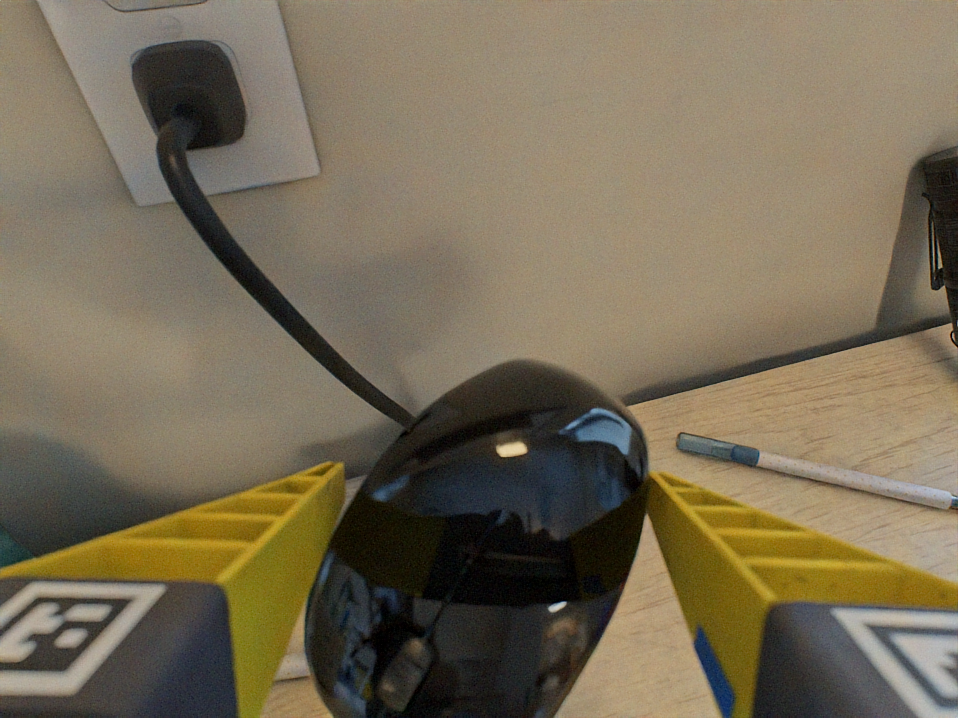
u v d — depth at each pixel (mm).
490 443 126
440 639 121
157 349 273
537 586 118
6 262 234
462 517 122
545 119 257
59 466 298
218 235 161
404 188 258
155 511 334
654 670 244
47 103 206
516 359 153
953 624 77
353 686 128
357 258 273
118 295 253
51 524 319
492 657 119
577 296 321
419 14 220
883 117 304
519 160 265
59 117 210
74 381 272
